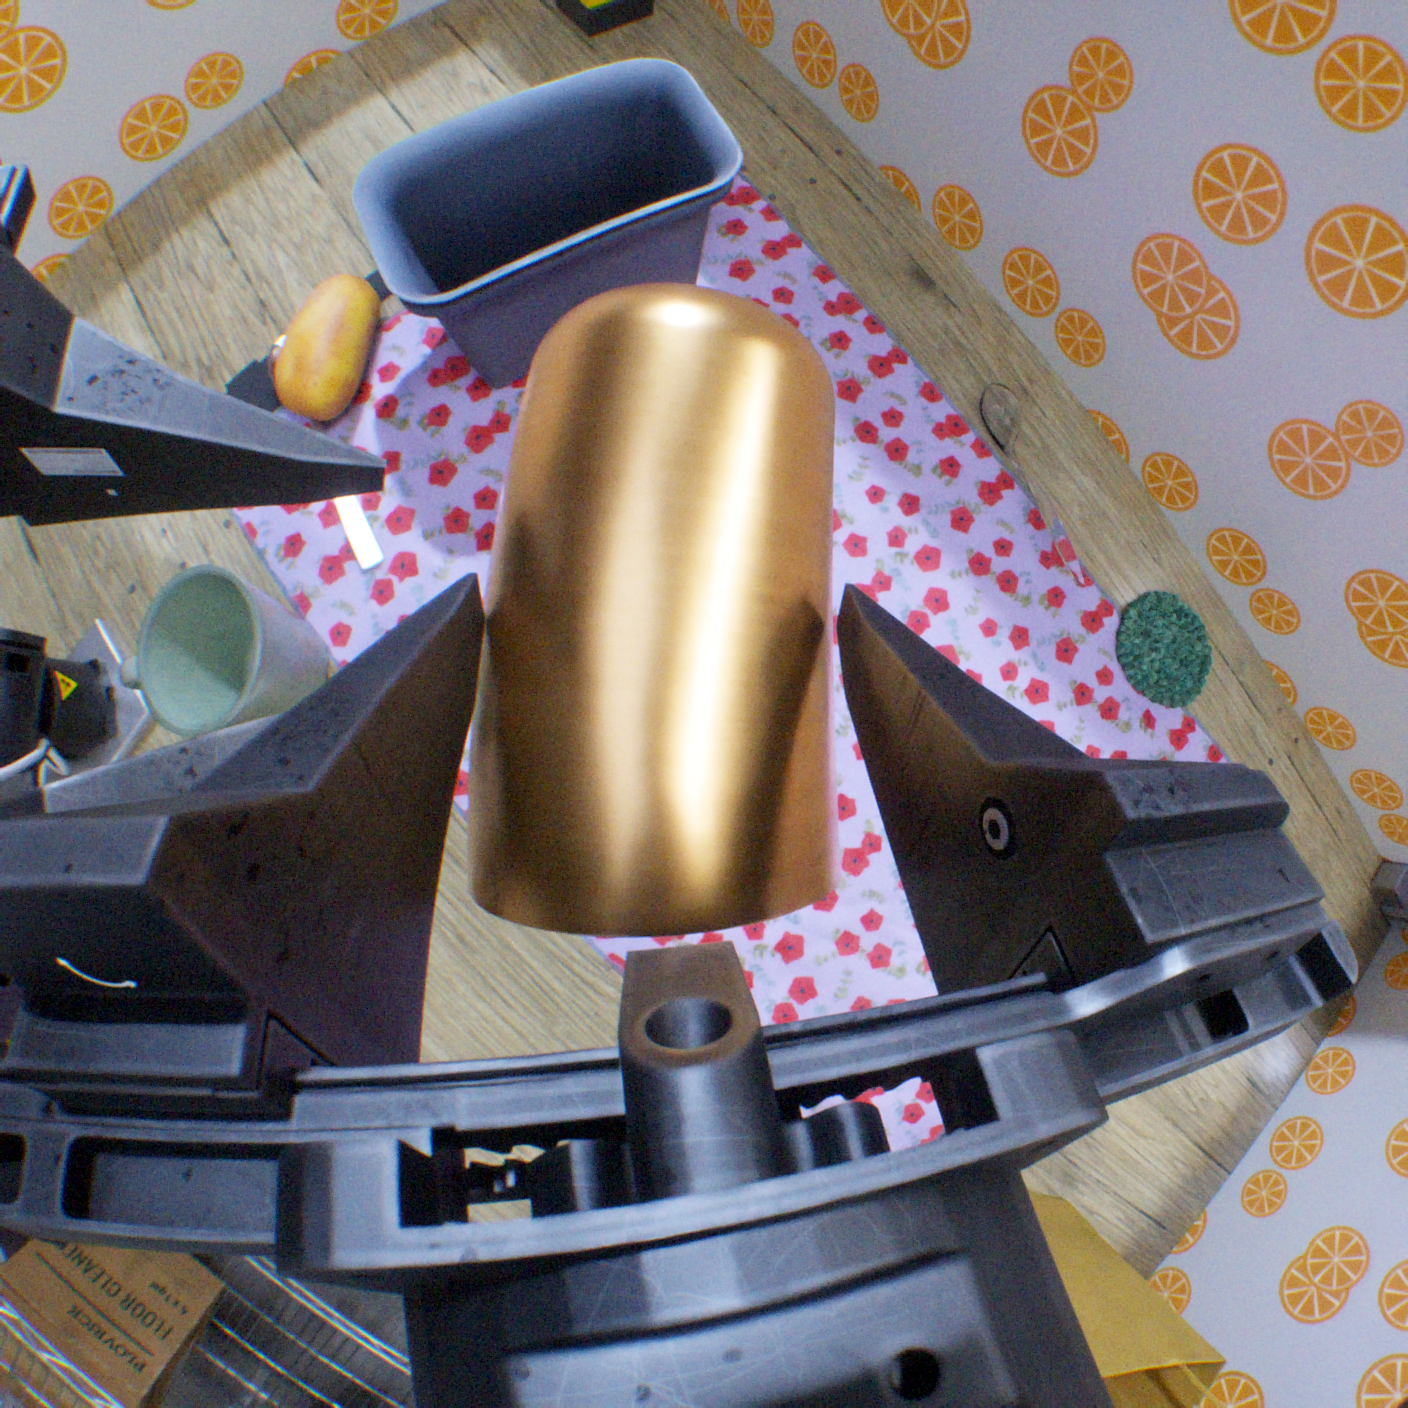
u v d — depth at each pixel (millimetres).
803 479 112
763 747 108
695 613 97
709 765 100
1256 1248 540
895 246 475
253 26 163
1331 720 624
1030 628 525
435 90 298
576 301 325
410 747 70
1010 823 82
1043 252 446
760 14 377
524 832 91
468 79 309
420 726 72
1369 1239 475
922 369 486
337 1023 50
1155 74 285
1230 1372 452
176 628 218
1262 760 632
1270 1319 472
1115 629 557
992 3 293
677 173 324
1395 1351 381
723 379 97
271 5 161
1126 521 566
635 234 300
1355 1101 596
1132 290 425
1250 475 485
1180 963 64
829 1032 66
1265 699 635
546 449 90
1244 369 417
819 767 122
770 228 430
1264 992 87
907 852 109
